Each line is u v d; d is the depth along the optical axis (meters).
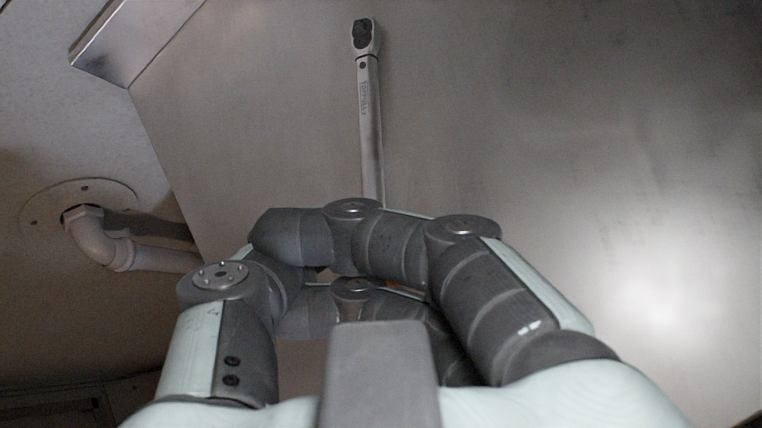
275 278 0.171
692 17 0.306
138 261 0.688
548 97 0.337
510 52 0.355
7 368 0.874
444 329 0.159
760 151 0.278
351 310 0.181
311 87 0.430
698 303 0.279
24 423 0.894
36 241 0.672
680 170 0.294
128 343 1.021
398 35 0.400
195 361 0.120
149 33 0.509
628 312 0.294
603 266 0.304
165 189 0.726
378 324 0.075
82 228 0.649
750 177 0.278
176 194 0.482
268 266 0.172
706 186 0.287
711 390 0.270
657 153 0.301
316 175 0.412
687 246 0.286
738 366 0.266
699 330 0.277
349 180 0.397
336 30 0.429
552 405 0.079
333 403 0.060
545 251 0.320
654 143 0.303
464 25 0.375
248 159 0.449
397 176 0.378
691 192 0.290
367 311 0.178
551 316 0.107
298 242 0.174
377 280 0.192
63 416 0.958
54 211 0.646
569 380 0.082
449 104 0.369
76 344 0.926
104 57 0.505
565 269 0.313
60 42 0.491
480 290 0.123
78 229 0.648
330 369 0.066
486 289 0.121
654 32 0.314
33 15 0.460
